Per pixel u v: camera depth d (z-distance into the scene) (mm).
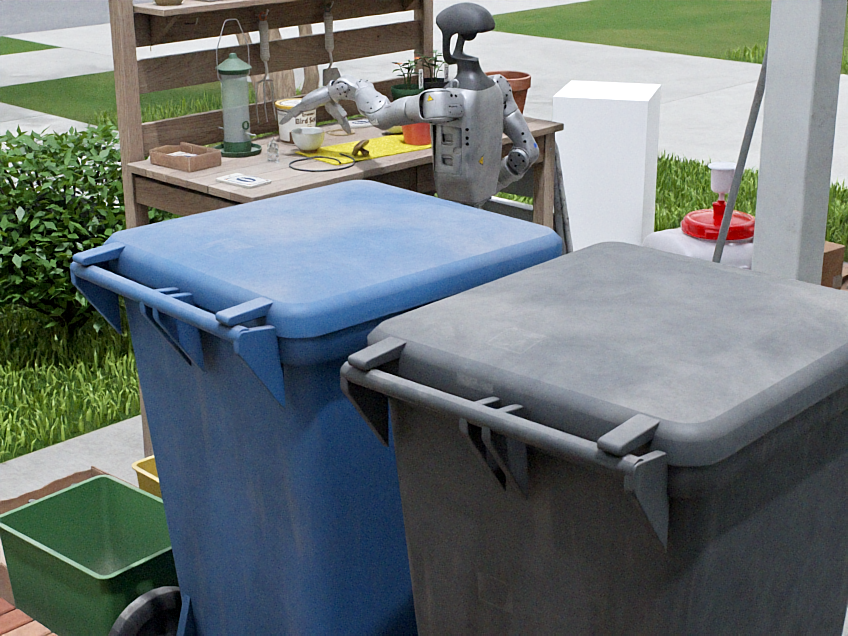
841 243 6074
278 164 3679
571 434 1901
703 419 1801
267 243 2507
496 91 3514
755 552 2016
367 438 2430
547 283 2282
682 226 4490
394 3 4285
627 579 1944
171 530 2799
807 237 3778
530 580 2079
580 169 5363
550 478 1979
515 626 2137
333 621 2514
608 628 2002
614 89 5430
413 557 2252
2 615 2929
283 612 2565
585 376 1924
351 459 2418
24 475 4006
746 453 1867
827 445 2107
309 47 4081
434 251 2479
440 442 2112
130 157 3705
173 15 3590
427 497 2176
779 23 3639
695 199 6717
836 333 2087
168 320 2386
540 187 4205
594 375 1923
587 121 5296
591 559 1978
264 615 2623
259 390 2383
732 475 1850
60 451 4156
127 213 3777
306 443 2354
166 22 3617
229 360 2425
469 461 2083
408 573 2615
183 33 3754
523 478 1978
